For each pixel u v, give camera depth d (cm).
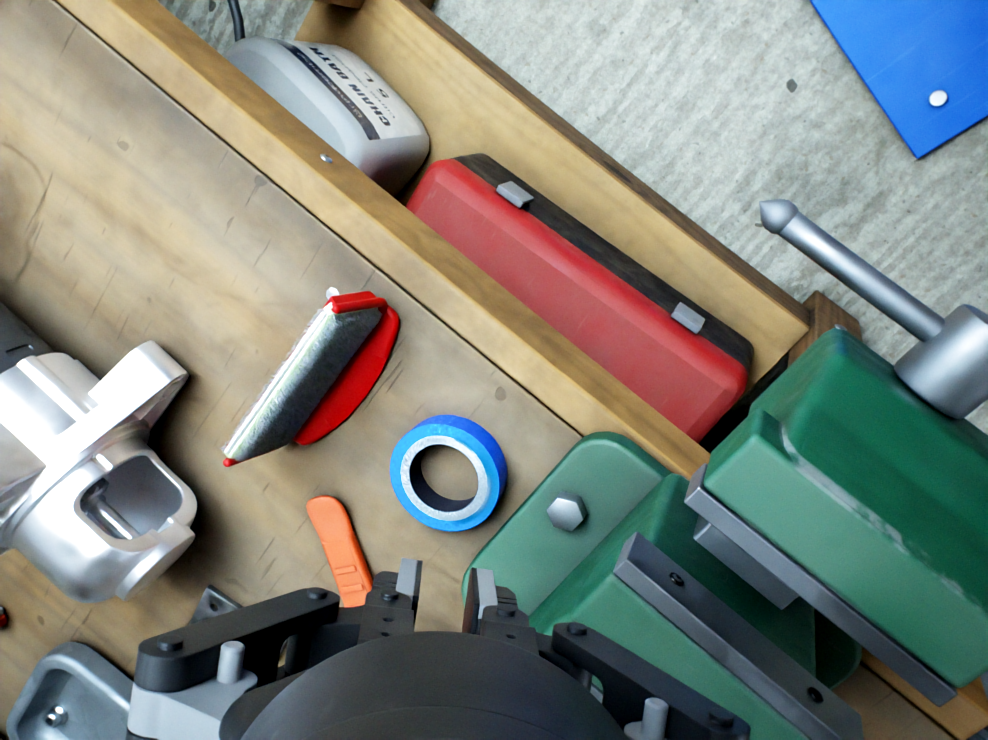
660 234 110.5
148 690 19.1
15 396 48.9
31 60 50.8
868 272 35.3
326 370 47.1
